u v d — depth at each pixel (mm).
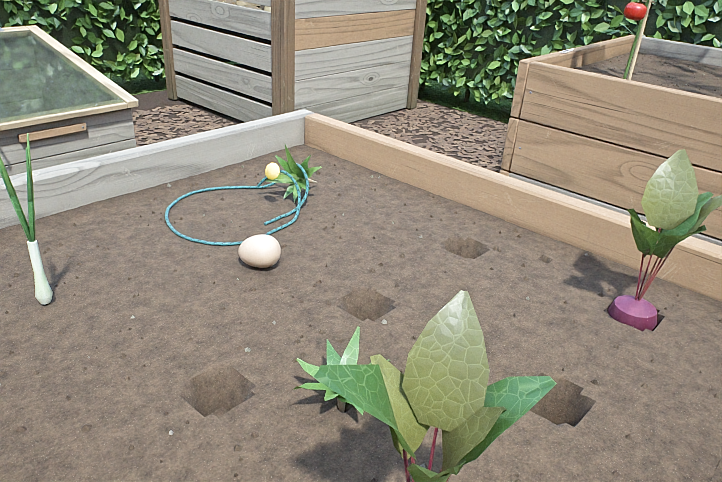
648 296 815
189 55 3079
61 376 609
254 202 1001
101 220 914
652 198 723
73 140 2130
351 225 949
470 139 2992
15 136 1981
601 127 1825
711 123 1625
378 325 719
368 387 379
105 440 540
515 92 1975
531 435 576
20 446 529
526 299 791
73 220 909
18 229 873
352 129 1183
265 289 771
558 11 2909
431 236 933
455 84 3383
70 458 521
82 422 557
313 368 593
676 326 755
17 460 515
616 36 2772
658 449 570
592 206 918
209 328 692
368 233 930
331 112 2978
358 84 3054
